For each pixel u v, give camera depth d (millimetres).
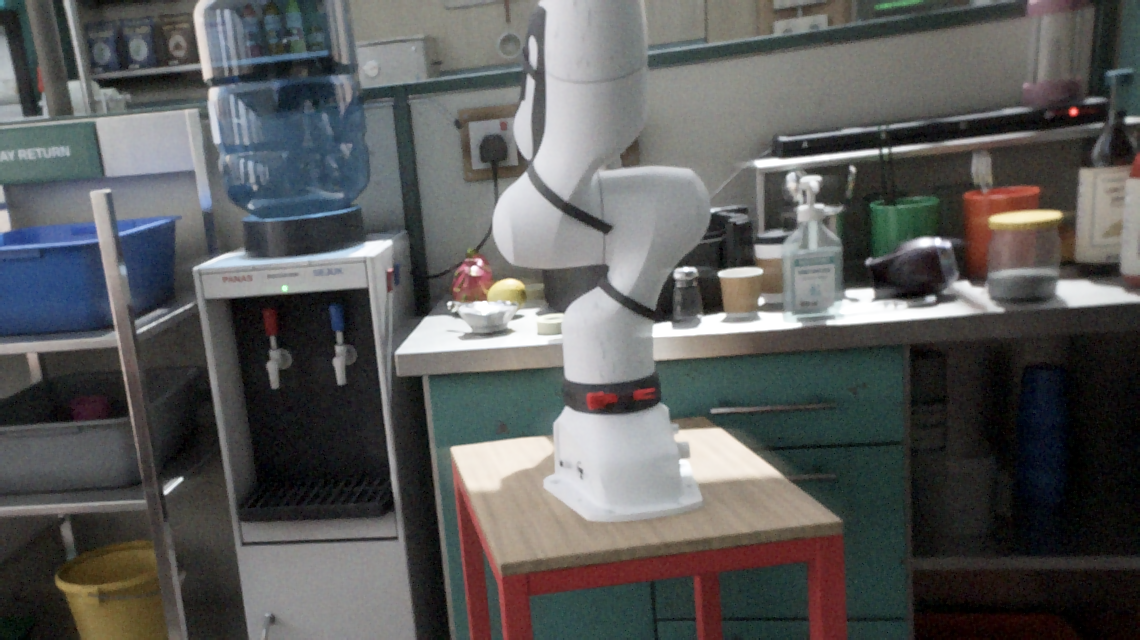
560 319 1825
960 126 1934
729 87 2127
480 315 1845
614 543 1304
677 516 1364
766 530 1301
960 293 1778
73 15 3563
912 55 2067
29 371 2515
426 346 1828
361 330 2137
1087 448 2045
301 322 2153
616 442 1398
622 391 1414
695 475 1495
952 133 1939
